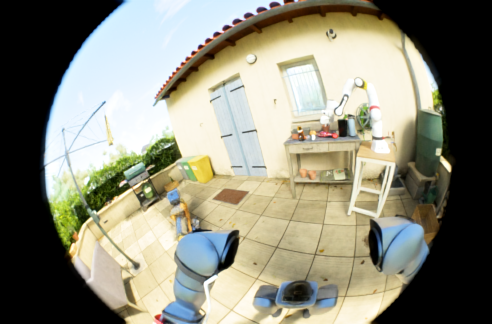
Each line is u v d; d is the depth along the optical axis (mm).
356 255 649
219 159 3153
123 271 691
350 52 877
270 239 1249
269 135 2191
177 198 1675
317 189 1790
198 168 2956
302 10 723
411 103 550
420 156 498
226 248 143
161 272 890
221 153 3022
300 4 538
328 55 1095
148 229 1721
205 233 153
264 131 2207
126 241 1351
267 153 2369
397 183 934
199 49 1633
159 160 3684
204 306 546
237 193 2333
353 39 712
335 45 944
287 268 855
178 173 3767
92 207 1458
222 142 2851
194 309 96
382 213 843
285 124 1955
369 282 315
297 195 1828
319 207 1448
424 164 423
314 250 935
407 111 667
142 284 622
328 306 148
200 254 129
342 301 314
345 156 1615
